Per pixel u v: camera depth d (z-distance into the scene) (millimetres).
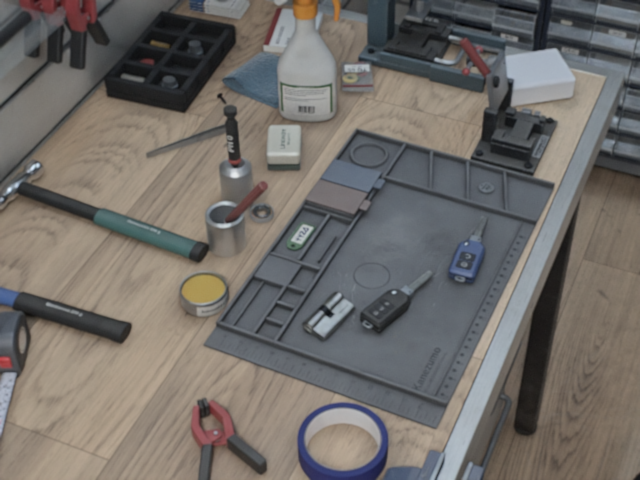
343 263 1378
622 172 2762
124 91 1616
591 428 2205
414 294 1338
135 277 1369
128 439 1195
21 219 1448
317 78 1533
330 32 1751
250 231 1426
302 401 1228
